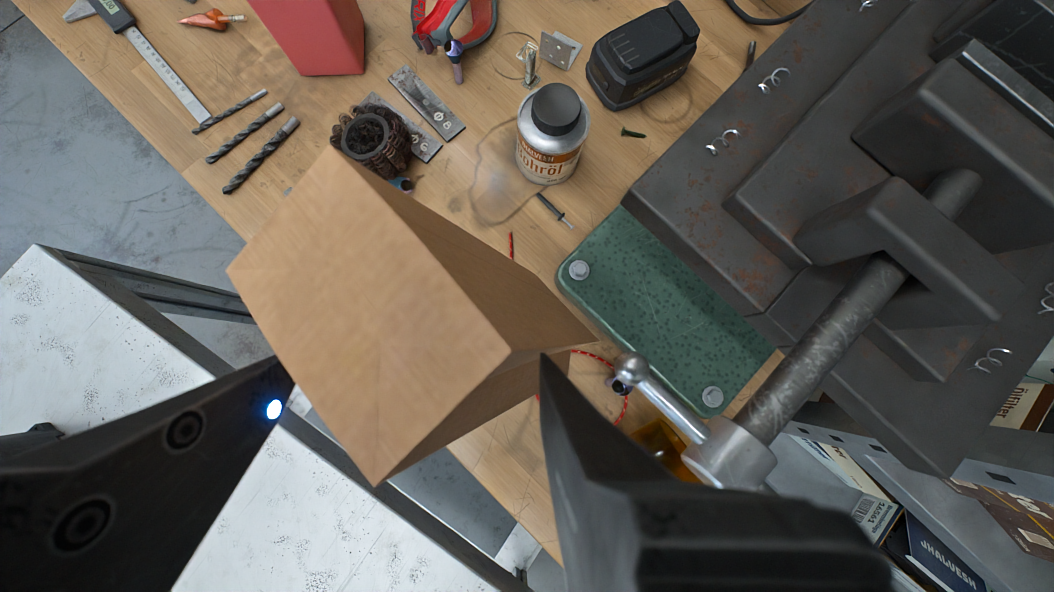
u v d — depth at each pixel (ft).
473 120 1.622
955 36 0.620
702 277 0.697
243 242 4.491
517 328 0.391
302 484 1.290
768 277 0.646
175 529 0.292
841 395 0.651
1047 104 0.515
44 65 4.712
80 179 4.529
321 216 0.372
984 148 0.517
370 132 1.458
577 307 1.497
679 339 1.406
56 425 1.289
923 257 0.469
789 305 0.640
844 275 0.651
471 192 1.577
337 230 0.365
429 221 0.464
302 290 0.370
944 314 0.501
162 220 4.494
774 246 0.634
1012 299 0.461
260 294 0.384
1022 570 1.381
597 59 1.528
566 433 0.268
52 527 0.222
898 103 0.553
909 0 0.733
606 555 0.192
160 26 1.633
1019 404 1.171
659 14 1.493
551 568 4.113
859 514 2.596
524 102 1.363
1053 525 1.220
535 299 0.690
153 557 0.278
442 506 3.395
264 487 1.285
